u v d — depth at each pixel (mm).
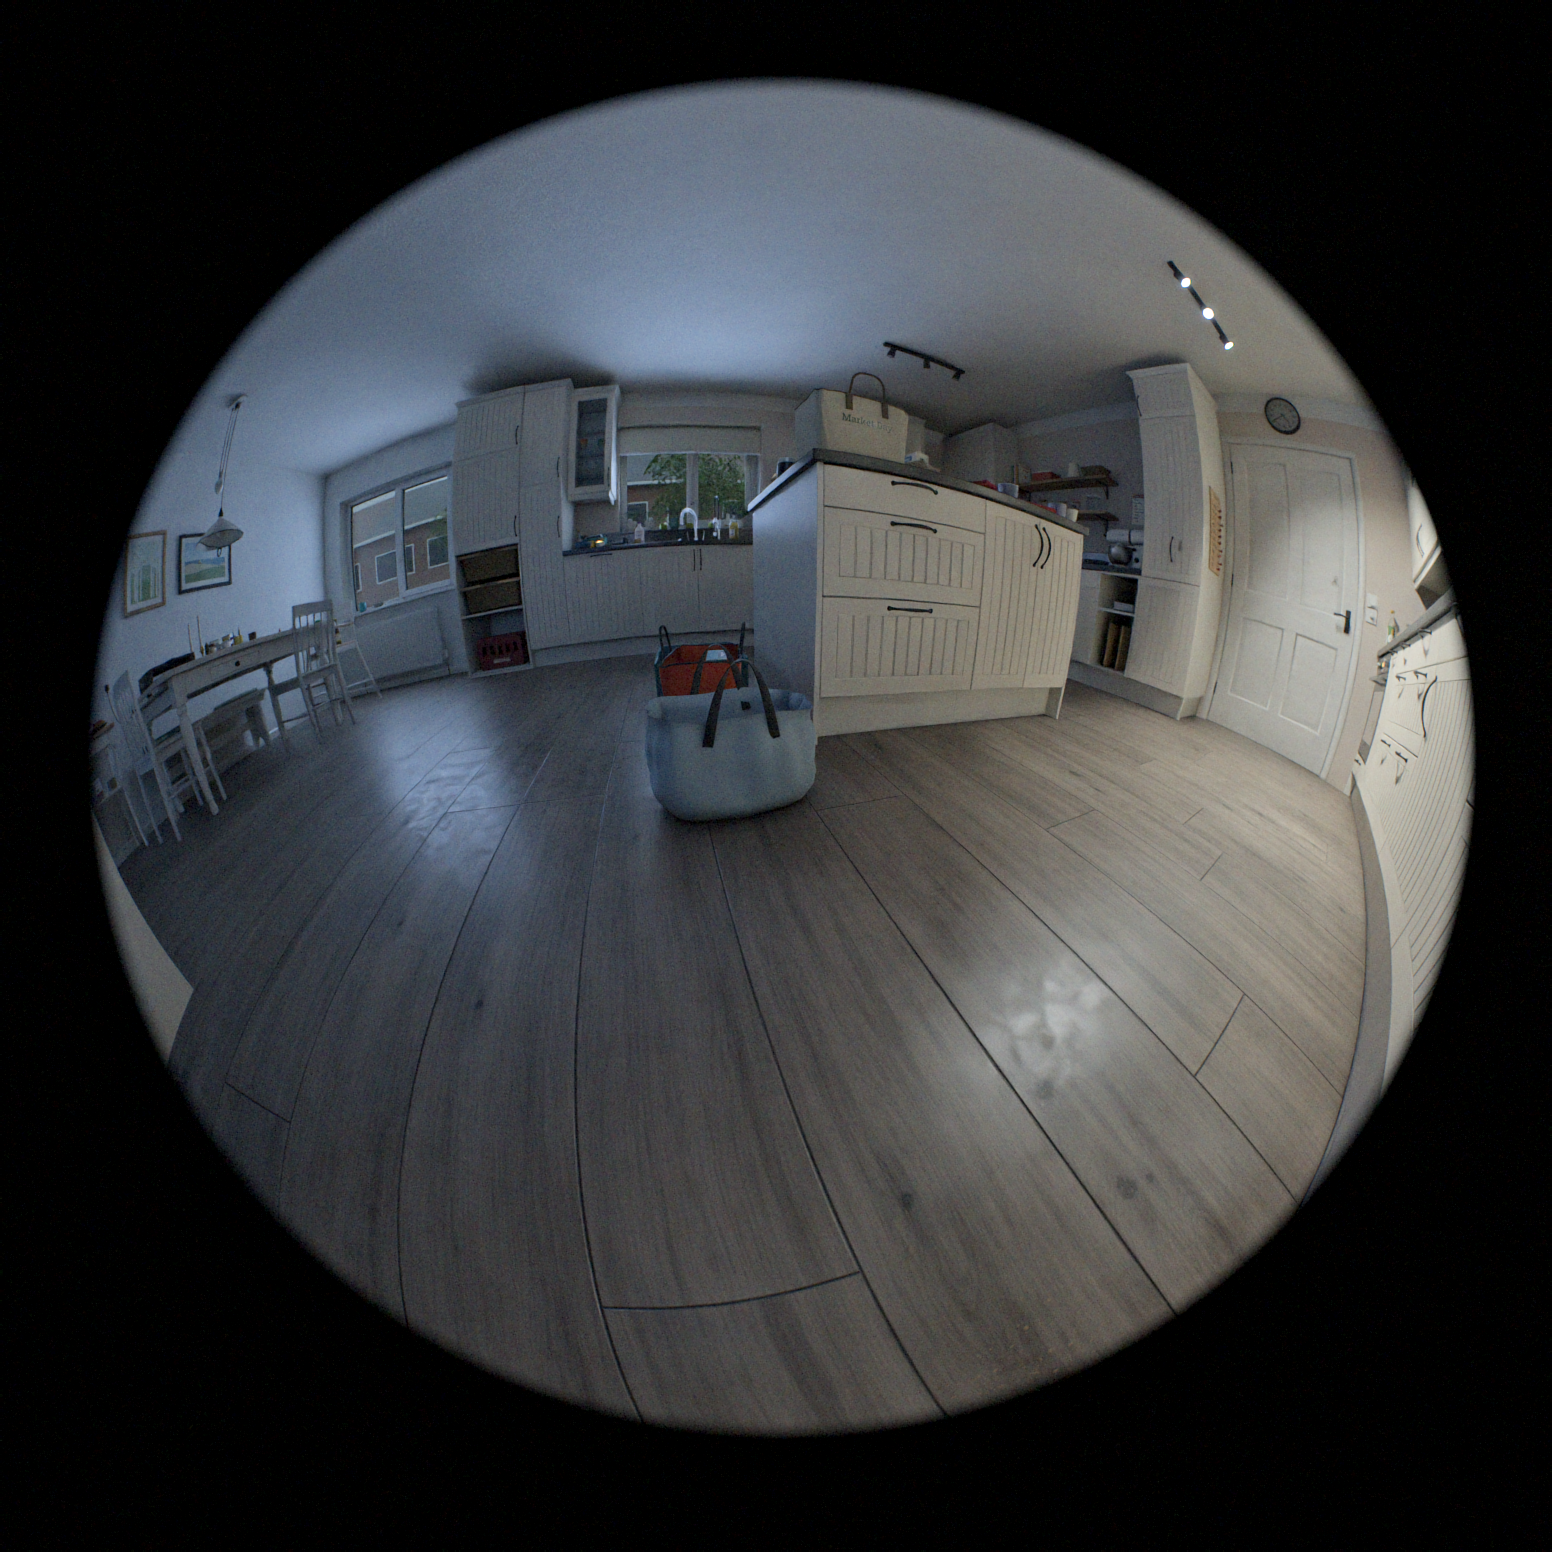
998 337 1382
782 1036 410
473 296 650
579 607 2687
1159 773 1047
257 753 1224
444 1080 266
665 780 772
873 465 917
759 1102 328
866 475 943
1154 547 1559
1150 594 1695
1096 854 694
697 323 1545
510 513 2198
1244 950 350
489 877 636
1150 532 1548
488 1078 293
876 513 1002
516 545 2346
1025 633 1331
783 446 3047
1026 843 755
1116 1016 354
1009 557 1176
